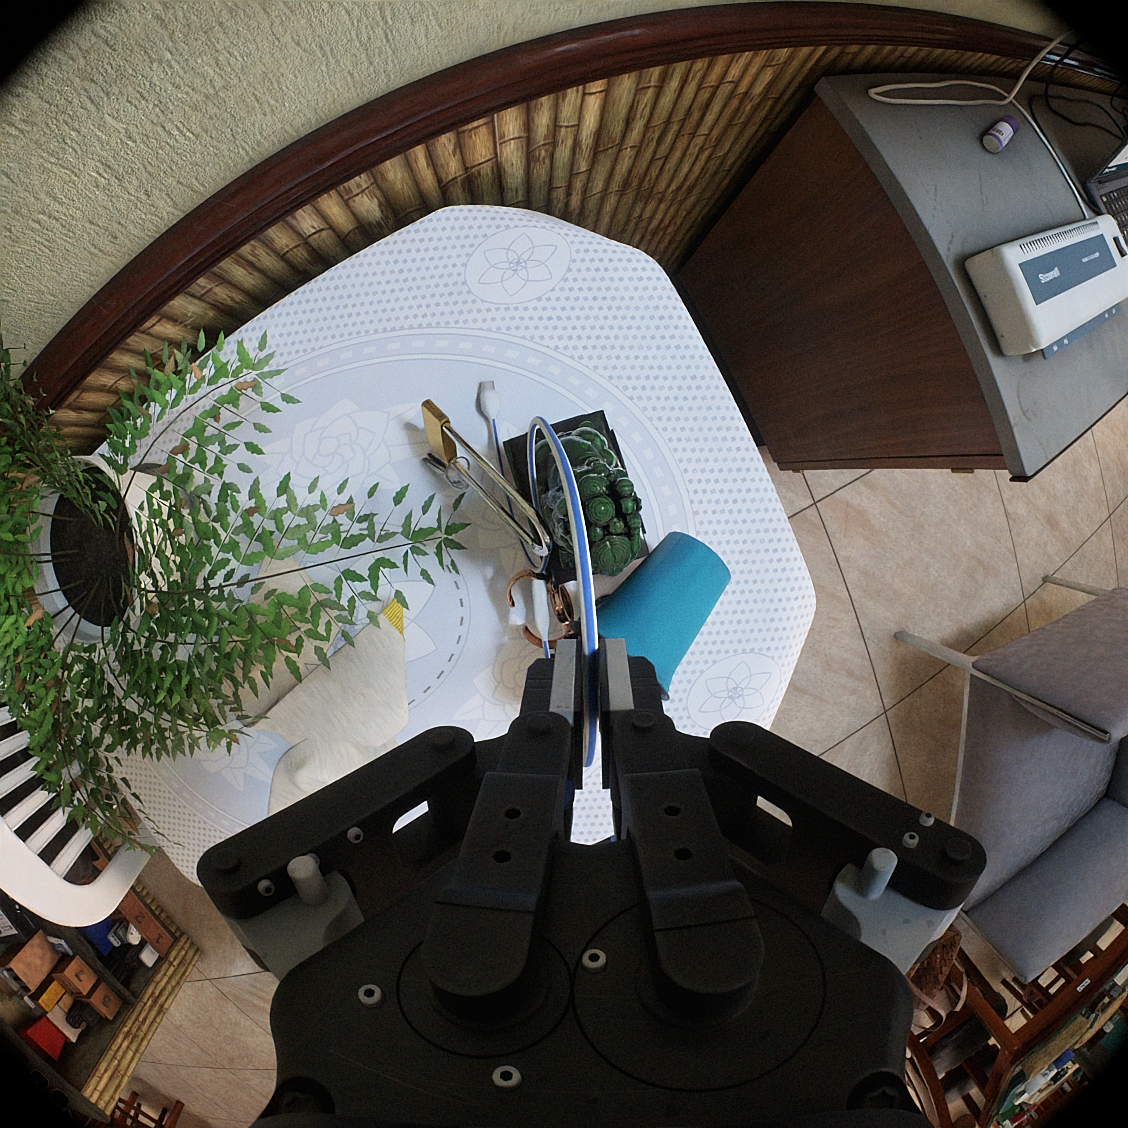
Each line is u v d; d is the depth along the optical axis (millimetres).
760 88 402
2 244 151
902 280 479
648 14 255
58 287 223
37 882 389
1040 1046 663
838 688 1267
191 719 327
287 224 342
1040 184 382
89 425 401
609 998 52
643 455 445
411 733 466
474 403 431
